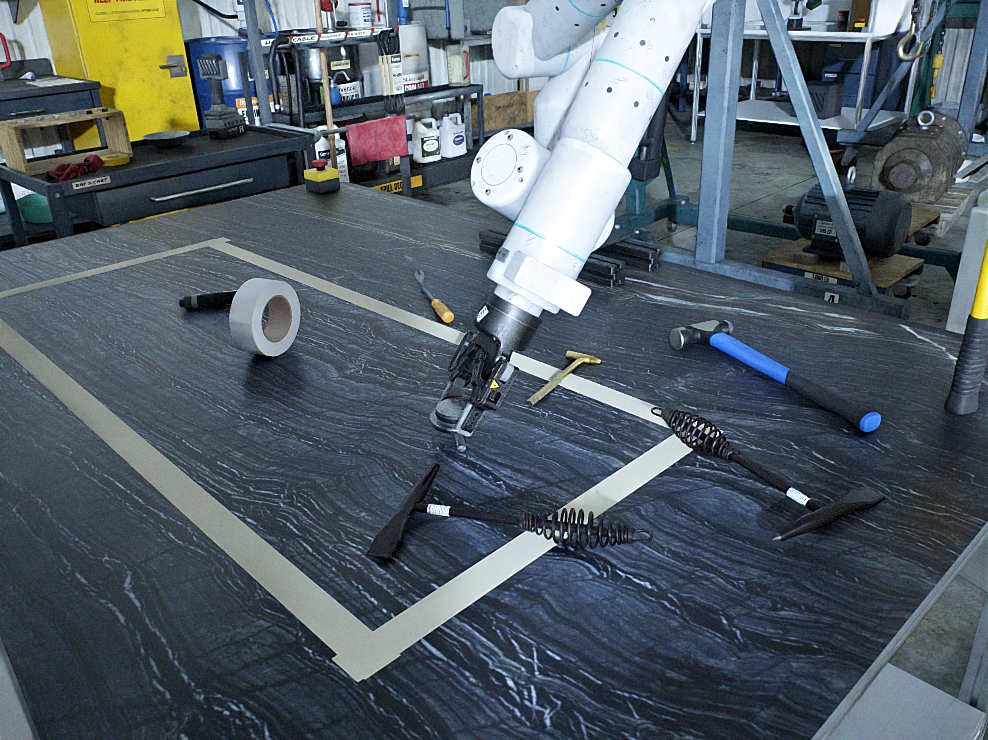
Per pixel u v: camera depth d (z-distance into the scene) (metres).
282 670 0.712
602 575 0.806
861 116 6.361
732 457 0.953
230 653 0.732
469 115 6.363
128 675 0.713
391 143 3.515
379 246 1.793
